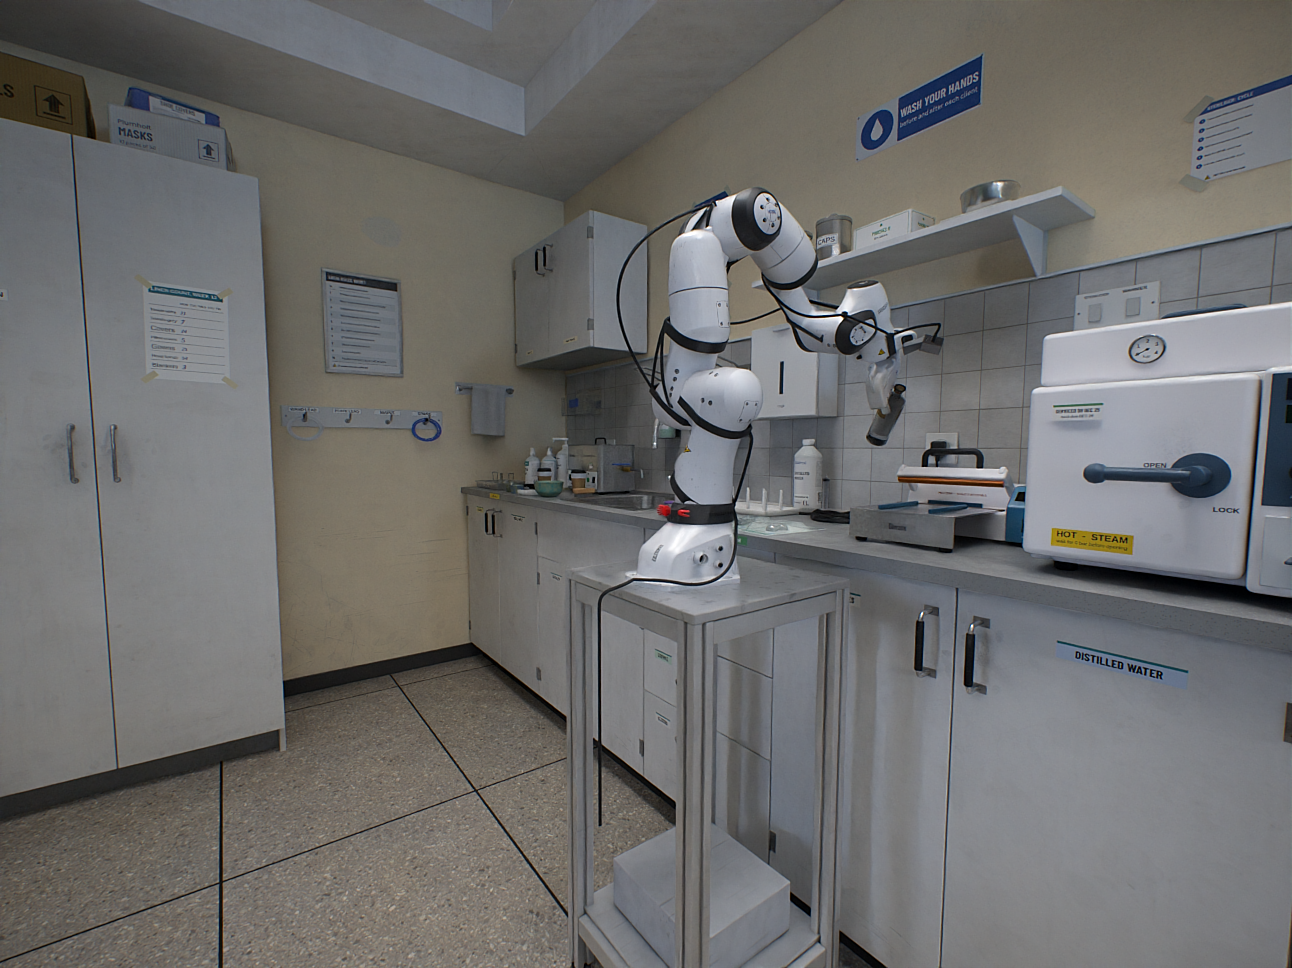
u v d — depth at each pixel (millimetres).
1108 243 1254
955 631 983
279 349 2435
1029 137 1365
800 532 1360
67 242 1651
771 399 1887
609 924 1140
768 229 1005
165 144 1846
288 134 2405
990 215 1259
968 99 1468
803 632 1239
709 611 854
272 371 2425
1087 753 834
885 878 1106
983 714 947
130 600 1782
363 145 2573
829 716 1070
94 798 1791
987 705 942
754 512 1684
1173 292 1166
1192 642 737
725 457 1036
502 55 2277
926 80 1553
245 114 2315
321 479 2559
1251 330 741
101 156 1681
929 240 1409
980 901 965
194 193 1811
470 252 2886
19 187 1589
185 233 1804
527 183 2946
